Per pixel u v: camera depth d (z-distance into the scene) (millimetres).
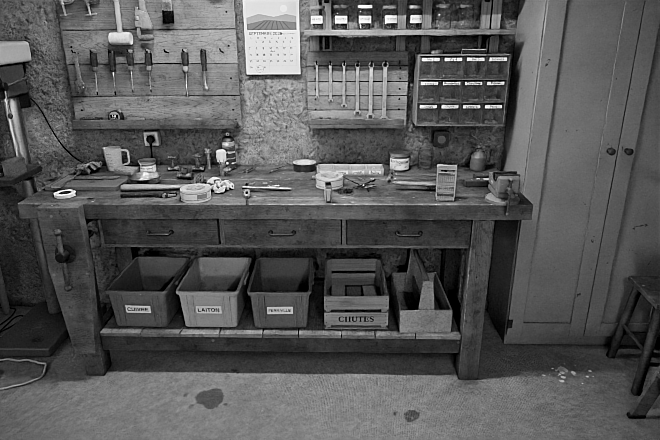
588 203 2511
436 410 2364
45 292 3020
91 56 2619
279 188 2445
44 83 2780
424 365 2671
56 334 2864
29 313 3071
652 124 2375
